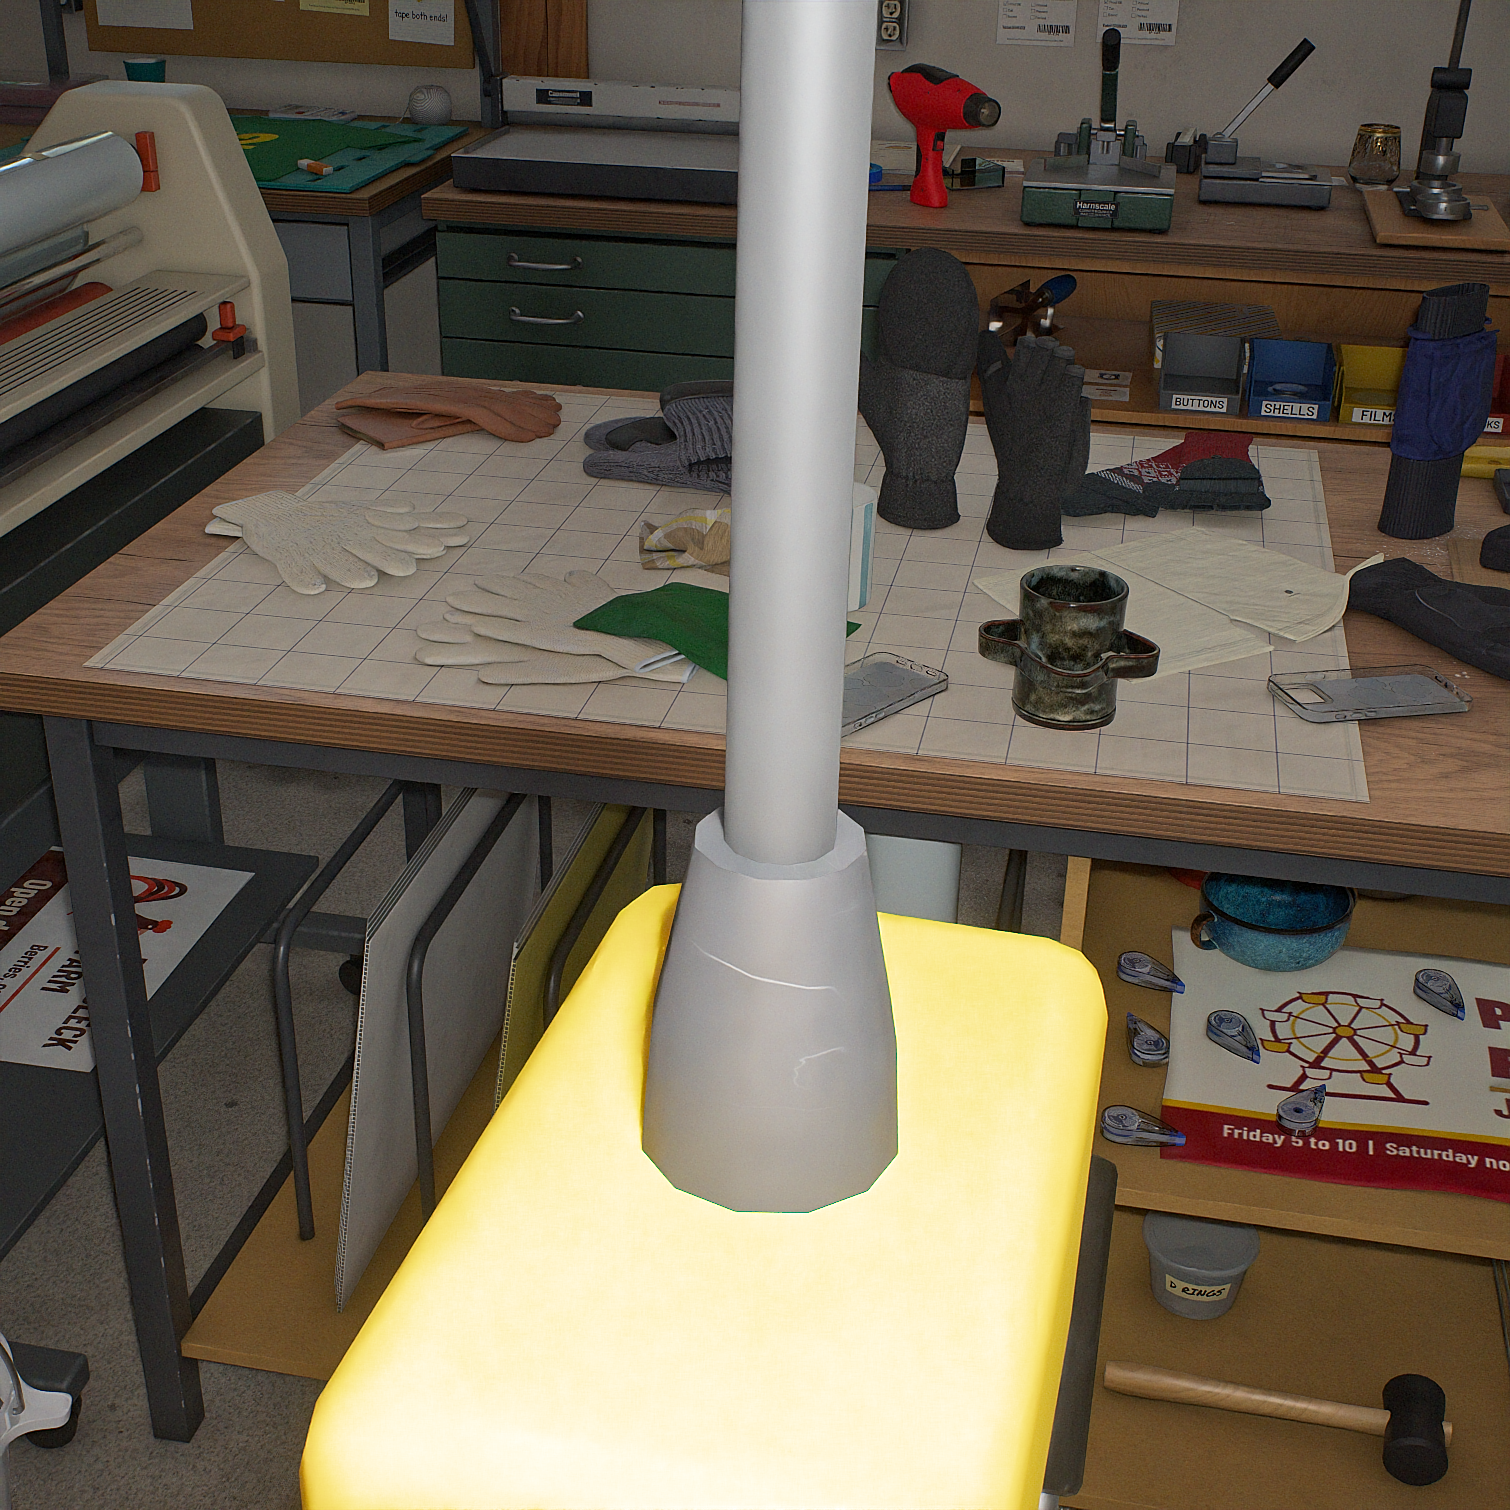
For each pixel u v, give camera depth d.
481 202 3.255
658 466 2.063
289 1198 2.212
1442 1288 2.112
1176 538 1.944
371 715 1.586
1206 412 3.220
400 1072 2.065
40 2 3.943
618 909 2.318
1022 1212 0.190
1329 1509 1.843
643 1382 0.168
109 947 1.795
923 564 1.883
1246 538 1.959
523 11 3.824
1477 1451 1.909
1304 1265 2.140
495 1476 0.161
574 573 1.820
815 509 0.165
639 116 3.429
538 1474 0.161
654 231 3.218
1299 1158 1.771
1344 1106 1.842
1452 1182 1.741
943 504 1.955
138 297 2.242
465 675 1.643
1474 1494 1.862
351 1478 0.163
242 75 4.006
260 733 1.615
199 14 3.922
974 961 0.228
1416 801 1.474
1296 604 1.798
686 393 2.151
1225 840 1.482
